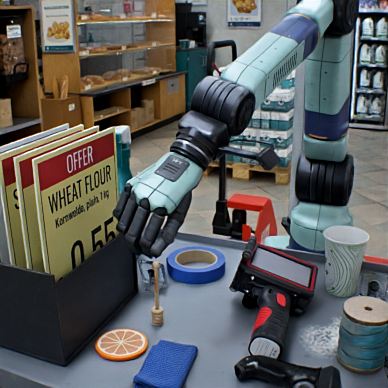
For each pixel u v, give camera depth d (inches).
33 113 130.40
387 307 27.44
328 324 32.14
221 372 27.96
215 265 38.12
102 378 27.54
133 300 35.41
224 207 107.16
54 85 189.42
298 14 33.93
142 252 26.94
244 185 167.04
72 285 28.65
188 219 140.00
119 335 30.95
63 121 187.11
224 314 33.59
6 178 26.87
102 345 29.97
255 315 33.39
